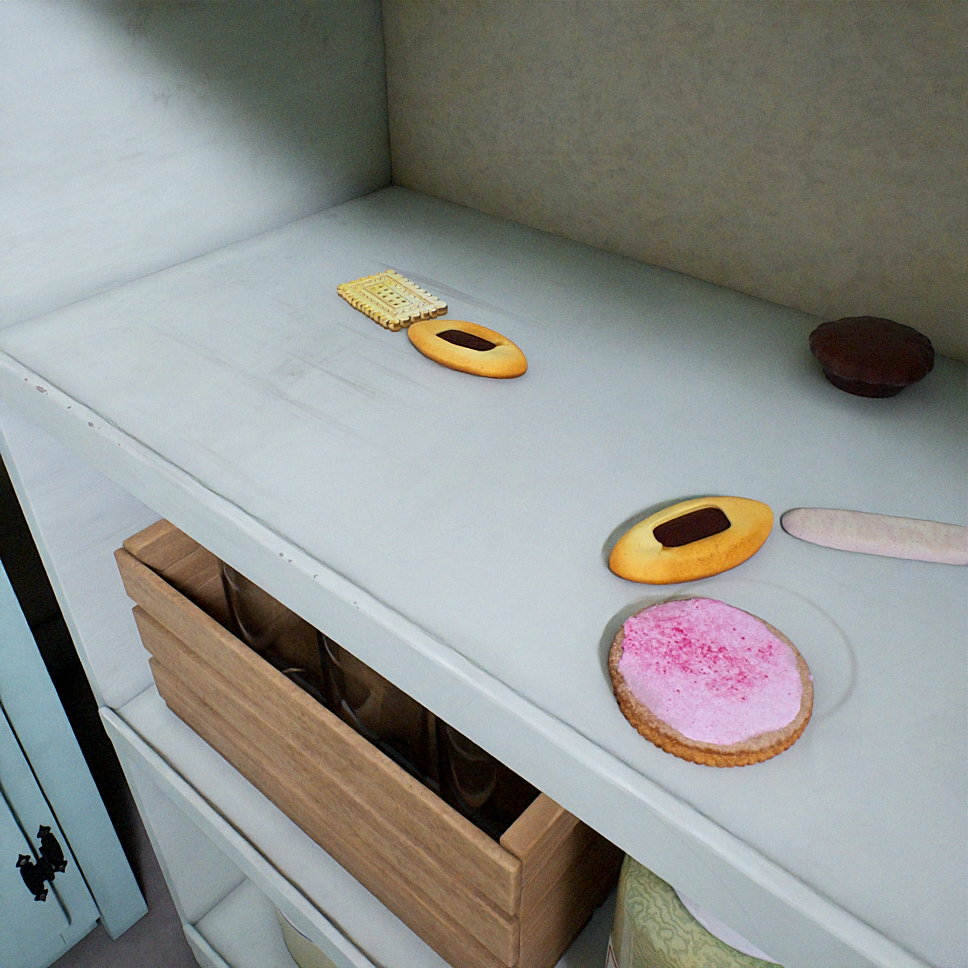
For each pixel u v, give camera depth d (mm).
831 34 475
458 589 361
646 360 506
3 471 1148
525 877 456
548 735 291
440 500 407
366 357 511
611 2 548
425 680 328
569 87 594
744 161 538
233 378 493
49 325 544
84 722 1250
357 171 708
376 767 492
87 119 534
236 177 627
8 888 830
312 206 687
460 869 479
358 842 571
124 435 428
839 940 240
